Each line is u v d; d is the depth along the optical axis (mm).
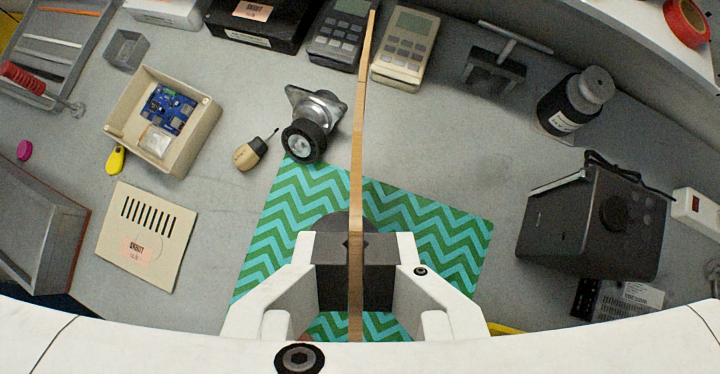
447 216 467
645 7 252
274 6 472
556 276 457
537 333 56
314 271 86
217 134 489
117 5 535
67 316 53
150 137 473
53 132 491
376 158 484
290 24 466
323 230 386
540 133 489
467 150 487
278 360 50
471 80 500
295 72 505
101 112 496
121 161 474
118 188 468
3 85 508
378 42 515
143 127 488
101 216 467
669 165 487
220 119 493
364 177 475
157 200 465
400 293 87
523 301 452
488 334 64
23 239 396
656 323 54
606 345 51
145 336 52
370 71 506
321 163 478
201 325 443
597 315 416
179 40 517
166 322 443
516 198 476
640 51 410
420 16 486
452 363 50
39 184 442
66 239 420
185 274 455
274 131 471
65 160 482
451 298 74
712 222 430
